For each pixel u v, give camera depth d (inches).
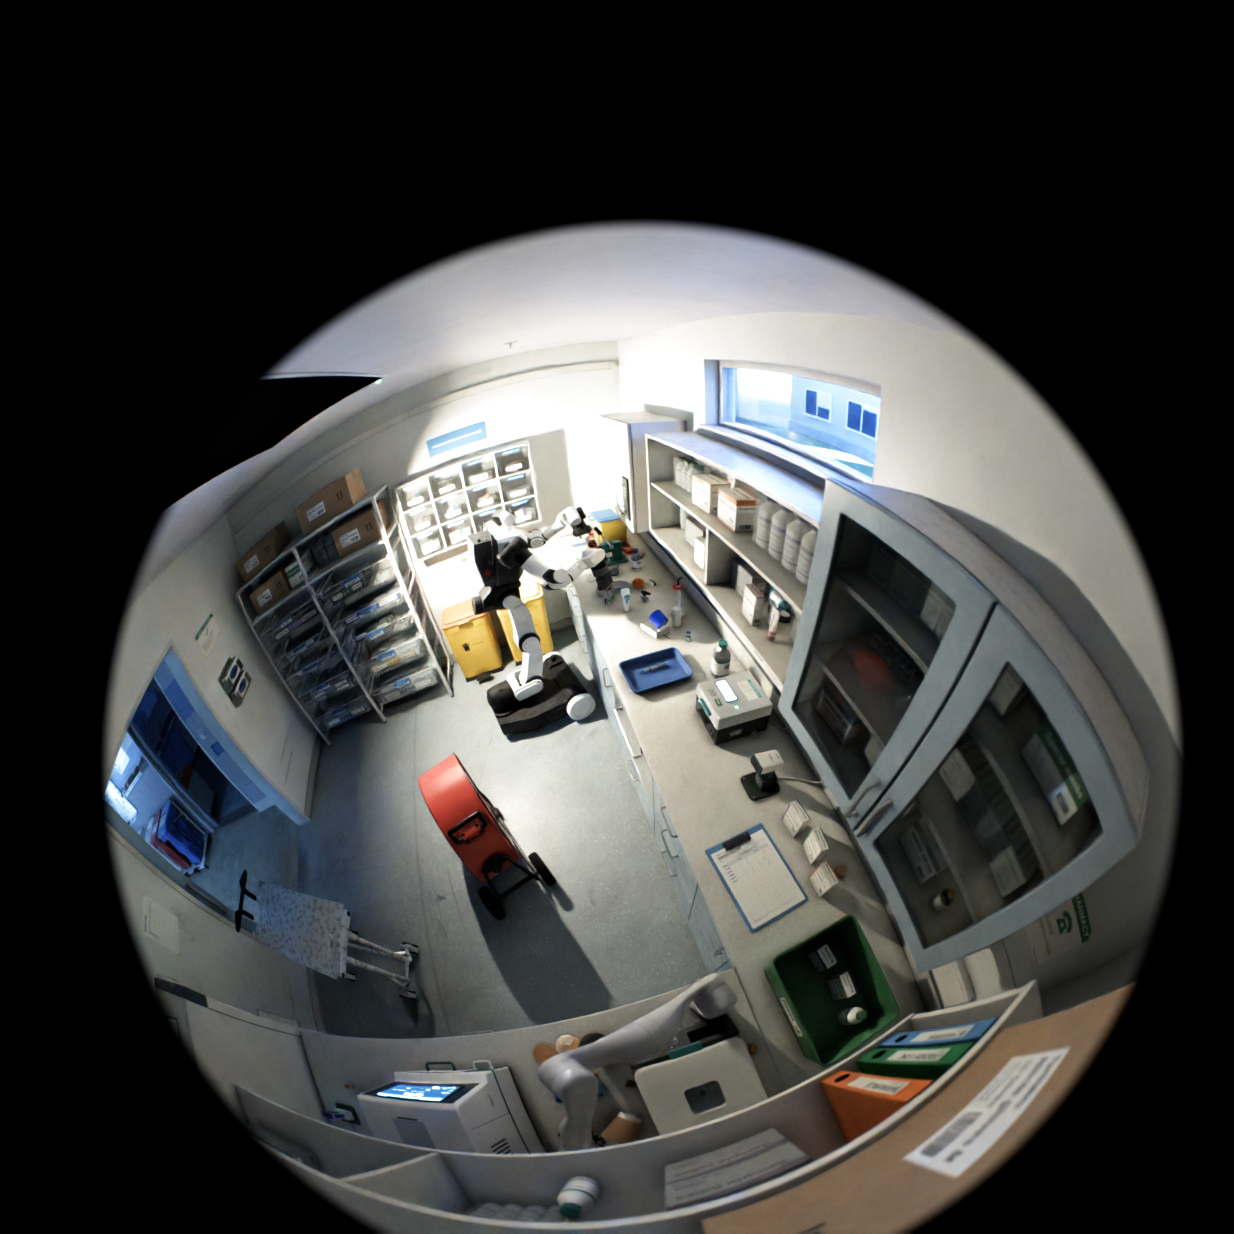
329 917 48.87
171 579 24.73
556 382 68.02
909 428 19.50
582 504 104.62
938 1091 8.24
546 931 83.52
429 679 116.41
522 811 100.35
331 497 58.04
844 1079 17.55
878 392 20.76
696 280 12.40
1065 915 16.55
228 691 60.29
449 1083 29.91
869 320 11.20
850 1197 4.41
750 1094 30.43
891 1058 16.34
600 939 82.42
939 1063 11.06
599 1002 74.50
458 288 7.20
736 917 50.14
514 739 113.02
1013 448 9.95
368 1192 4.74
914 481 23.50
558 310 21.75
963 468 16.91
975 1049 9.00
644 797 87.16
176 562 24.61
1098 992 7.23
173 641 32.03
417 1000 72.40
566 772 106.24
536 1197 13.98
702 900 58.86
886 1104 11.16
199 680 46.40
